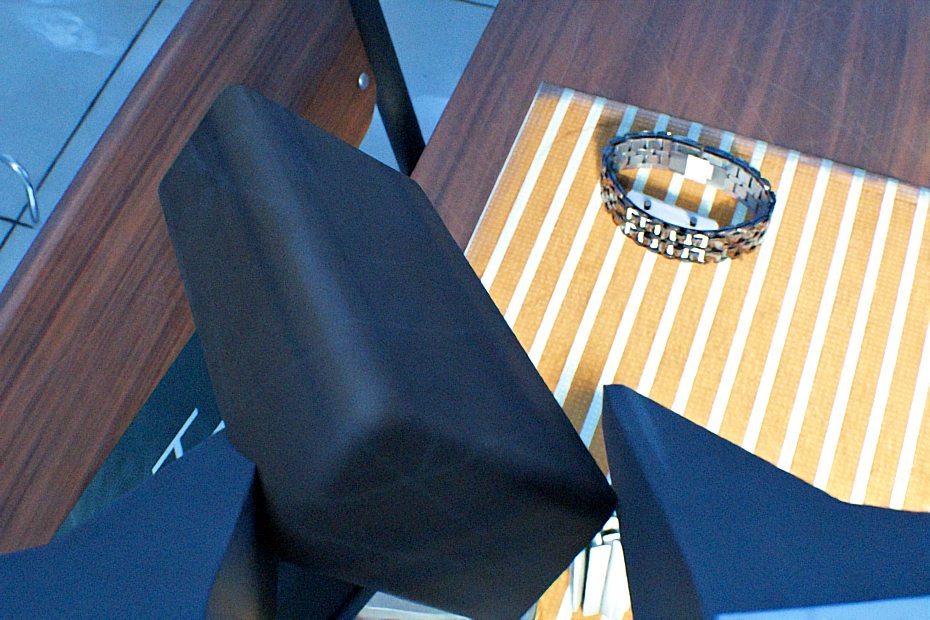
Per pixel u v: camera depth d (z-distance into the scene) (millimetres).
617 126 591
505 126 596
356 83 690
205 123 178
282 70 615
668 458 126
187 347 196
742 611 96
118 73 1635
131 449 198
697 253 541
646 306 539
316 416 125
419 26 1654
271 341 138
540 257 554
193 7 546
